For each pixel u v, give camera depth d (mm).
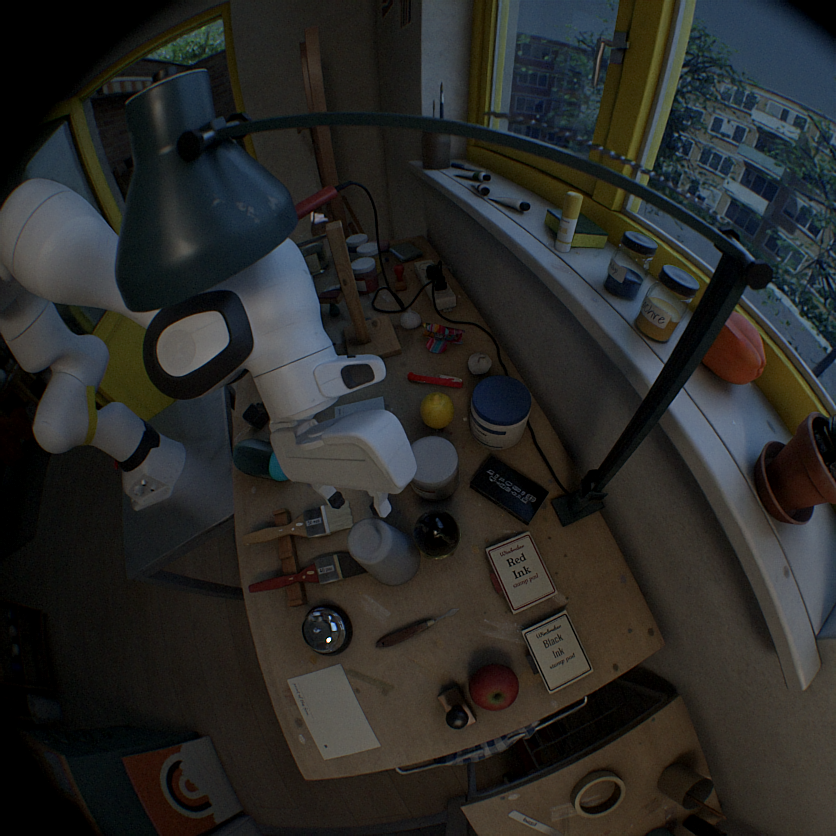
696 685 360
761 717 217
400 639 405
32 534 825
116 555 999
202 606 989
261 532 444
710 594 322
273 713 823
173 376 179
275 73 533
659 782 290
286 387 245
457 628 428
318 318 262
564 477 555
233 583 1064
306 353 246
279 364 235
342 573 445
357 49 585
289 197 146
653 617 461
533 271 418
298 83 639
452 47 405
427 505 520
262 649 380
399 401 619
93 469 1216
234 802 516
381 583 454
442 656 406
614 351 329
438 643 416
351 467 297
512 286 583
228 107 1727
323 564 444
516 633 427
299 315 234
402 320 693
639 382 308
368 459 280
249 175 109
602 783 309
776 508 211
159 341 163
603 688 768
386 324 706
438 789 741
